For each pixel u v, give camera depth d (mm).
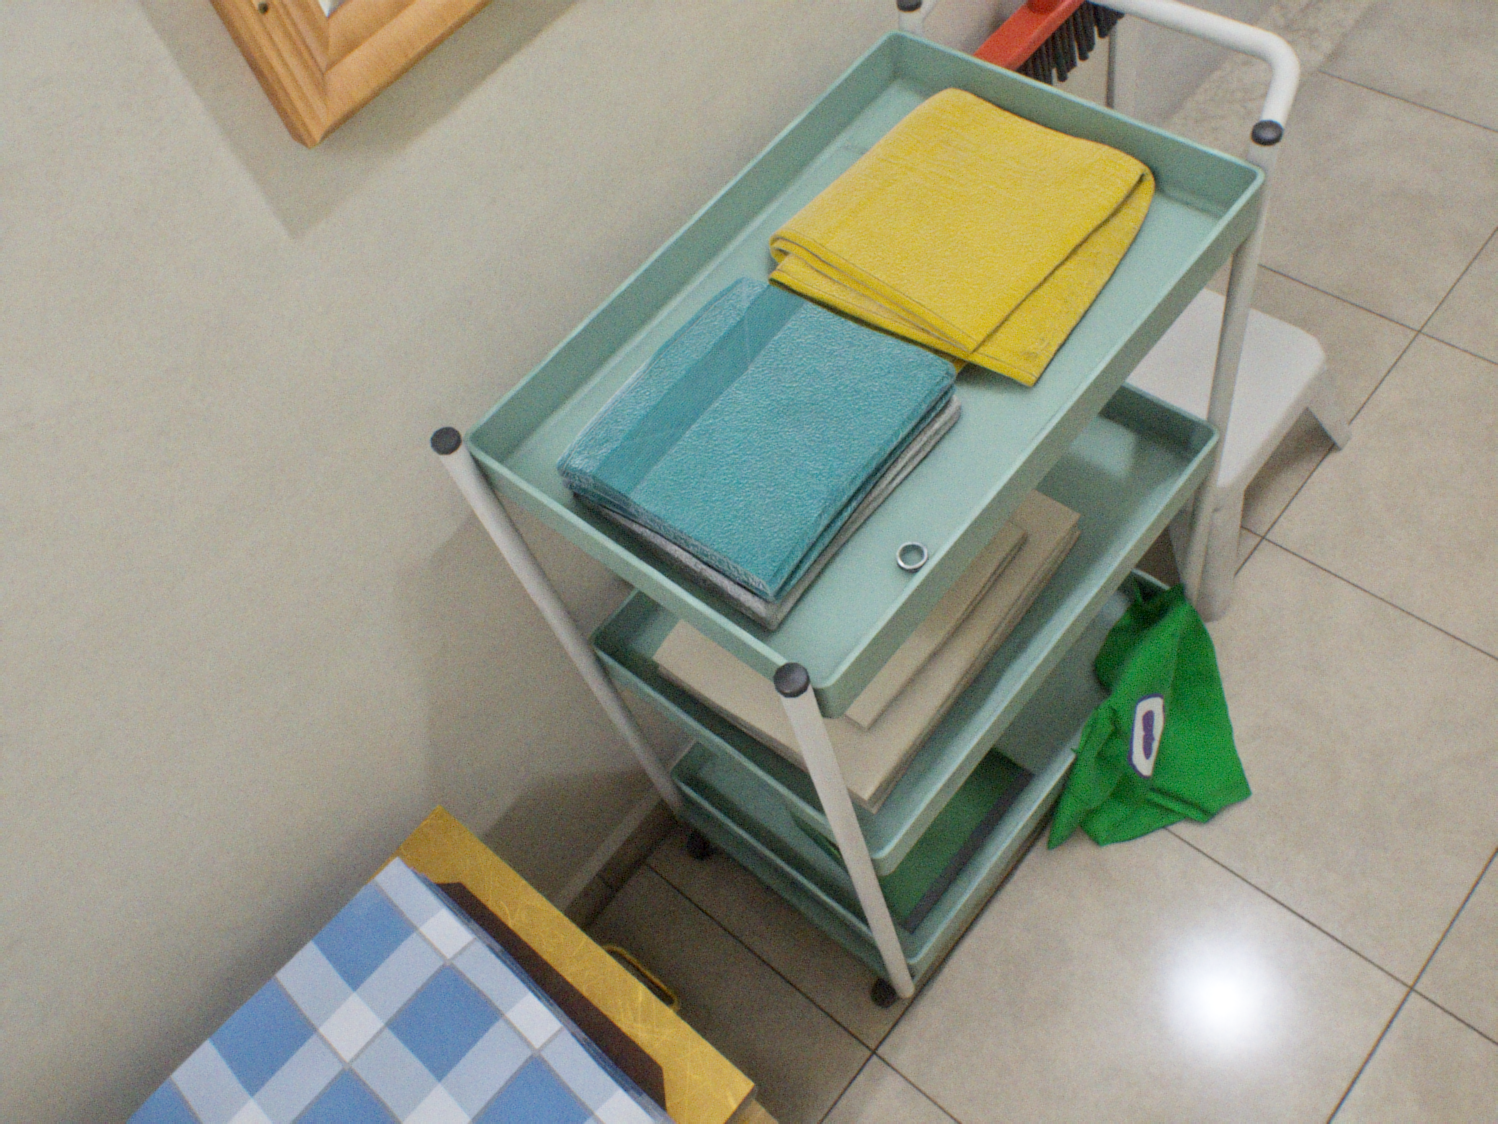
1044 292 1066
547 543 1275
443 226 986
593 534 981
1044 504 1341
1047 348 1050
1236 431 1692
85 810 1000
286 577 1039
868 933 1482
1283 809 1642
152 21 752
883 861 1183
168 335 857
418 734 1269
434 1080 1051
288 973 1118
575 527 1004
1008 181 1118
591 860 1657
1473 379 1913
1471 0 2307
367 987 1099
